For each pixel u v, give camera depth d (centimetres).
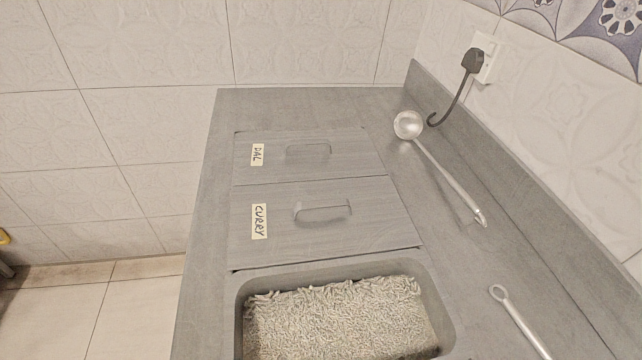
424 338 40.9
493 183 58.4
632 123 34.9
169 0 67.1
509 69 54.6
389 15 80.0
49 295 115.3
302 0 73.2
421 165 64.4
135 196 107.7
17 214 101.9
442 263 45.8
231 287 39.5
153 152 95.9
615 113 36.9
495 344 36.8
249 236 45.8
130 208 111.4
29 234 110.2
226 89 82.7
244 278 40.7
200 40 74.9
